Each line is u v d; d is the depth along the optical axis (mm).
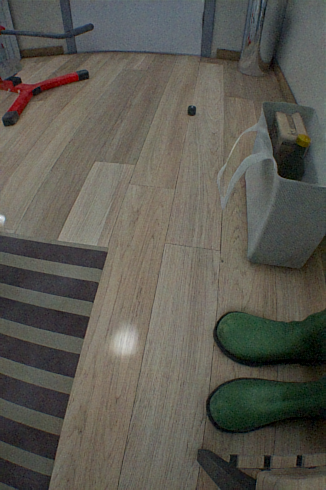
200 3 1343
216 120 1113
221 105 1199
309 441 444
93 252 712
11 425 452
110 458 436
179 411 496
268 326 536
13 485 376
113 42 1620
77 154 965
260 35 1245
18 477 388
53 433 453
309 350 473
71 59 1621
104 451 443
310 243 597
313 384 384
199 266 698
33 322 594
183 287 663
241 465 385
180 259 709
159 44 1601
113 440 458
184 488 403
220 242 742
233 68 1513
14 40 1583
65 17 1473
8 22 1451
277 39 1431
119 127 1069
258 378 518
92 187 861
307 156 665
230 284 668
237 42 1506
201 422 482
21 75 1501
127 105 1183
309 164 648
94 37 1598
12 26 1506
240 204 826
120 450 446
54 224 772
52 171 910
